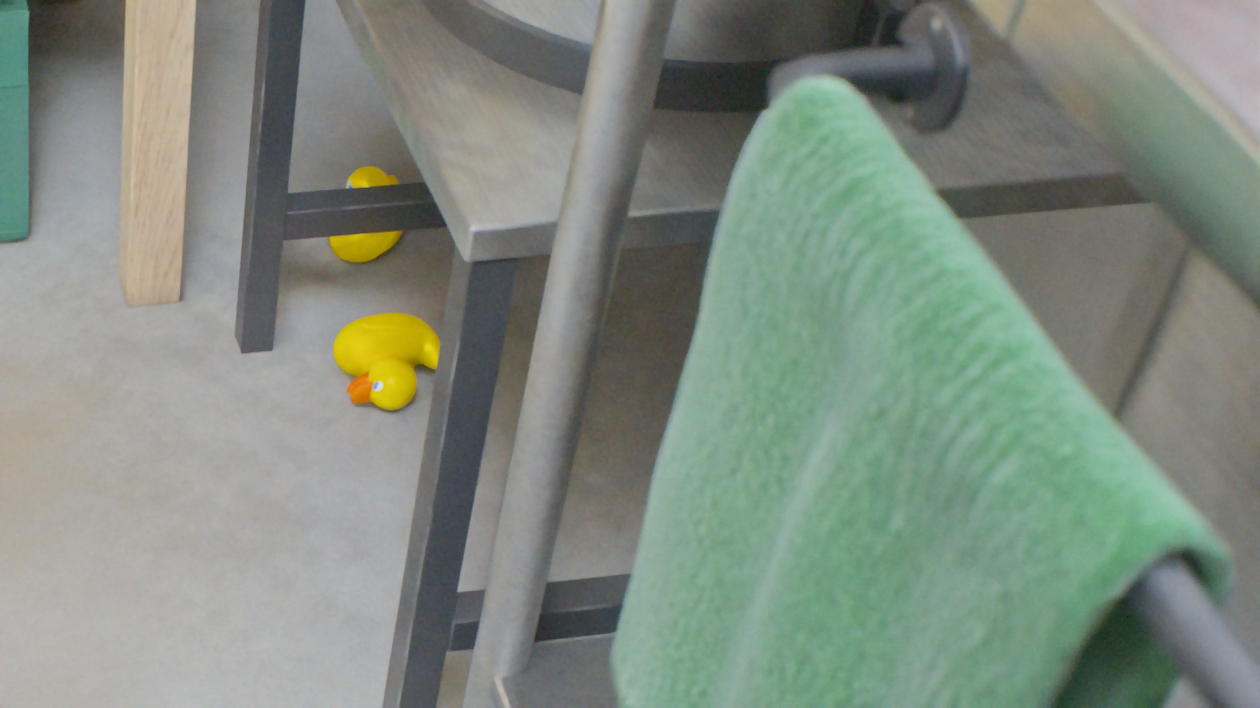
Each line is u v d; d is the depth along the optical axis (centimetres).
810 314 67.7
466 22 138.0
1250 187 57.9
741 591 75.2
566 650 140.7
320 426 185.1
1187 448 73.5
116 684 162.5
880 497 63.9
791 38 130.7
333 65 229.1
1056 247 168.7
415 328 186.1
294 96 174.8
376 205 183.6
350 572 171.8
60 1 237.7
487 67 136.8
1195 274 72.4
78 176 212.9
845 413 64.8
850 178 65.5
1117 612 58.7
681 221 125.8
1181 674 56.9
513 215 124.7
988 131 132.1
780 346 69.7
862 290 64.0
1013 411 57.8
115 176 213.0
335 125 220.4
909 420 61.6
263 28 171.3
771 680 70.2
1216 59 60.7
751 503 73.2
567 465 127.2
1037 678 56.7
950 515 60.8
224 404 187.1
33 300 197.8
